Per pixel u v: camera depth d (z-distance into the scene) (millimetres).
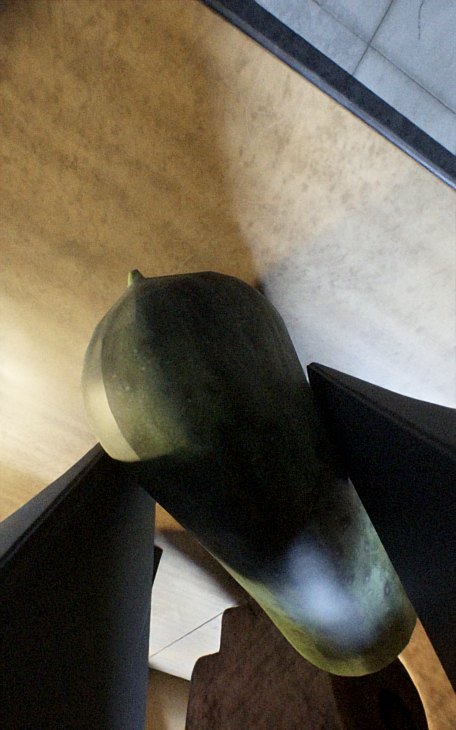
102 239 71
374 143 55
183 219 66
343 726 78
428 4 566
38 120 60
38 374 98
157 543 149
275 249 67
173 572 164
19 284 81
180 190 63
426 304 69
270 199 62
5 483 138
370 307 71
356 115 54
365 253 65
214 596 174
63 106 58
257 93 53
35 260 77
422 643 83
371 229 62
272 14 601
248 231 66
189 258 71
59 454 120
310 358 81
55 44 54
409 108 647
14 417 112
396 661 96
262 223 65
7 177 67
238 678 102
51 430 113
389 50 605
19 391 104
